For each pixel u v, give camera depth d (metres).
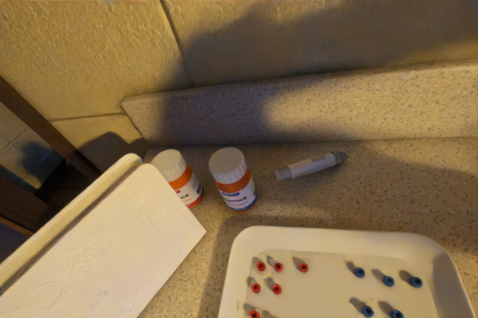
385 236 0.216
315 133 0.321
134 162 0.195
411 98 0.255
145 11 0.258
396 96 0.257
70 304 0.167
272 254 0.241
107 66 0.326
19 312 0.141
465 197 0.233
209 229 0.283
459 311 0.170
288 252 0.238
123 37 0.287
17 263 0.151
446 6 0.202
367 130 0.300
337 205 0.263
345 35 0.238
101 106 0.392
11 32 0.311
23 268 0.149
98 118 0.418
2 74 0.378
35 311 0.149
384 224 0.237
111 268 0.186
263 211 0.281
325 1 0.218
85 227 0.158
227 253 0.257
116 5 0.258
